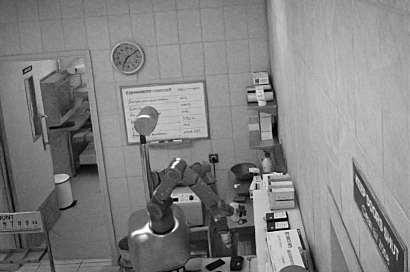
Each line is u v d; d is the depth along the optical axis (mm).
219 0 4352
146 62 4394
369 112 902
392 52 734
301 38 1895
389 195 800
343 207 1240
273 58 3908
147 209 2714
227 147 4540
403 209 732
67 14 4300
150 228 2777
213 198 2568
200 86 4431
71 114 6424
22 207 4760
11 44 4309
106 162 4502
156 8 4333
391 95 754
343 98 1142
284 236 2083
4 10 4265
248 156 4562
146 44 4372
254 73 4342
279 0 2848
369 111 902
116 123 4456
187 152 4527
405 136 697
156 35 4366
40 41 4319
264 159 4203
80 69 6631
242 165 4468
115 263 4632
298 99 2181
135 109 4429
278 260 1855
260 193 2709
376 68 832
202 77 4438
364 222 985
